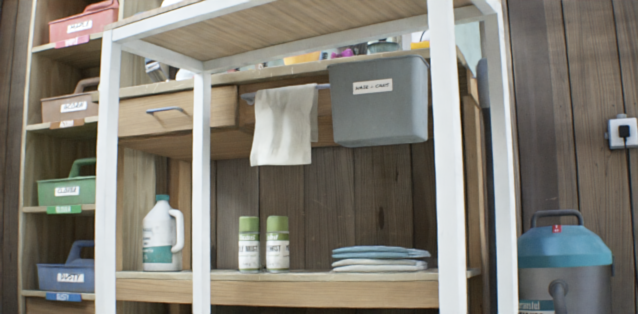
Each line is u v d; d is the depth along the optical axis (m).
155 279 1.976
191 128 1.943
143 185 2.442
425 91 1.637
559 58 2.088
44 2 2.606
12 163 2.941
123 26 1.546
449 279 1.050
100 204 1.517
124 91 2.041
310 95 1.756
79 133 2.581
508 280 1.340
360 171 2.301
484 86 1.677
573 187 2.027
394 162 2.259
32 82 2.532
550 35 2.107
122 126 2.042
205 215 1.816
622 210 1.960
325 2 1.439
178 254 2.115
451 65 1.093
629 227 1.946
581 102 2.046
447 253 1.056
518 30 2.148
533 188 2.074
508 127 1.389
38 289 2.493
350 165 2.317
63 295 2.317
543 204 2.056
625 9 2.021
